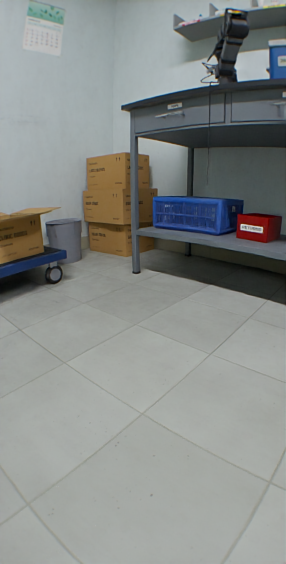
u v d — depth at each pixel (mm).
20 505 358
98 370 715
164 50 1376
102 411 580
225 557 305
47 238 1783
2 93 1149
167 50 1366
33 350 787
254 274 1509
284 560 288
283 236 1347
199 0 1066
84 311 1042
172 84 1466
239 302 1142
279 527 339
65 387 645
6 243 1080
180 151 1644
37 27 1064
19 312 1026
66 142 1635
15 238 1109
